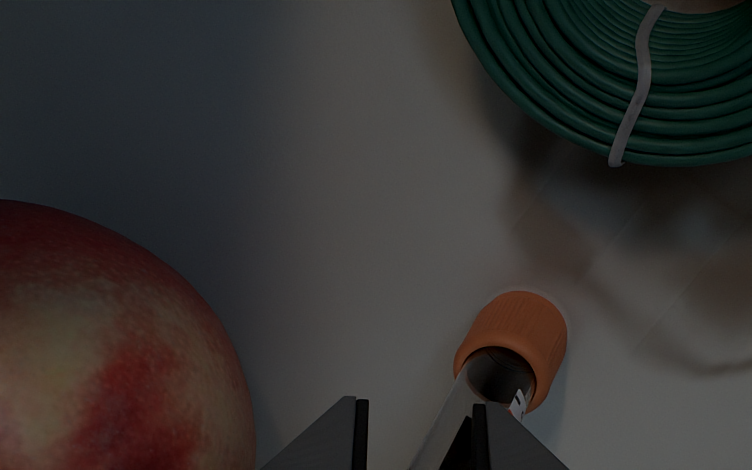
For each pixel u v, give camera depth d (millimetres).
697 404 338
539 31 280
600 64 280
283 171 335
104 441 297
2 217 314
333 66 321
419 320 345
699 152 283
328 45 319
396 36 314
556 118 288
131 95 335
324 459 273
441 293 340
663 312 329
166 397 306
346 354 354
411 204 332
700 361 333
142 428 302
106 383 299
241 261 349
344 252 341
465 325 343
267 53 323
